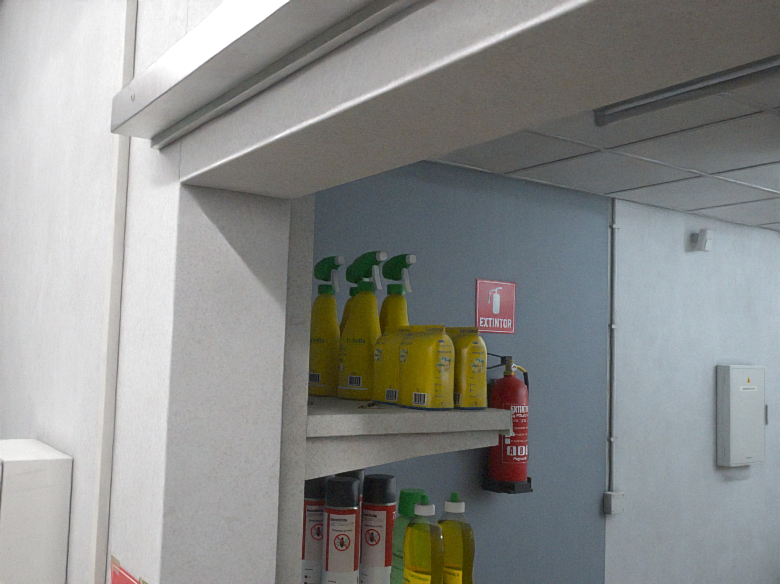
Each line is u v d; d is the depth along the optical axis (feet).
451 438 4.102
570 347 11.300
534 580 10.710
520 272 10.816
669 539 12.353
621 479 11.787
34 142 5.583
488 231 10.521
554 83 1.853
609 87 1.869
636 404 12.053
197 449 3.112
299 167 2.782
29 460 4.012
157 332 3.201
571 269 11.382
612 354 11.731
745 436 13.186
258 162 2.726
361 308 4.822
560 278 11.248
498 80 1.844
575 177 10.761
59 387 4.495
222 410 3.177
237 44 2.239
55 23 5.264
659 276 12.500
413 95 1.970
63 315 4.532
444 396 4.134
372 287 4.856
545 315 11.048
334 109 2.150
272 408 3.301
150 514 3.125
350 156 2.604
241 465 3.213
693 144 8.954
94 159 4.199
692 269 12.990
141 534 3.196
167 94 2.702
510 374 10.156
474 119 2.154
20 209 5.851
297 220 3.594
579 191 11.542
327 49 2.168
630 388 11.992
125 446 3.441
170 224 3.161
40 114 5.474
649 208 12.435
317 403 4.402
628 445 11.909
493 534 10.338
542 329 11.003
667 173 10.375
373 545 4.842
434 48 1.797
